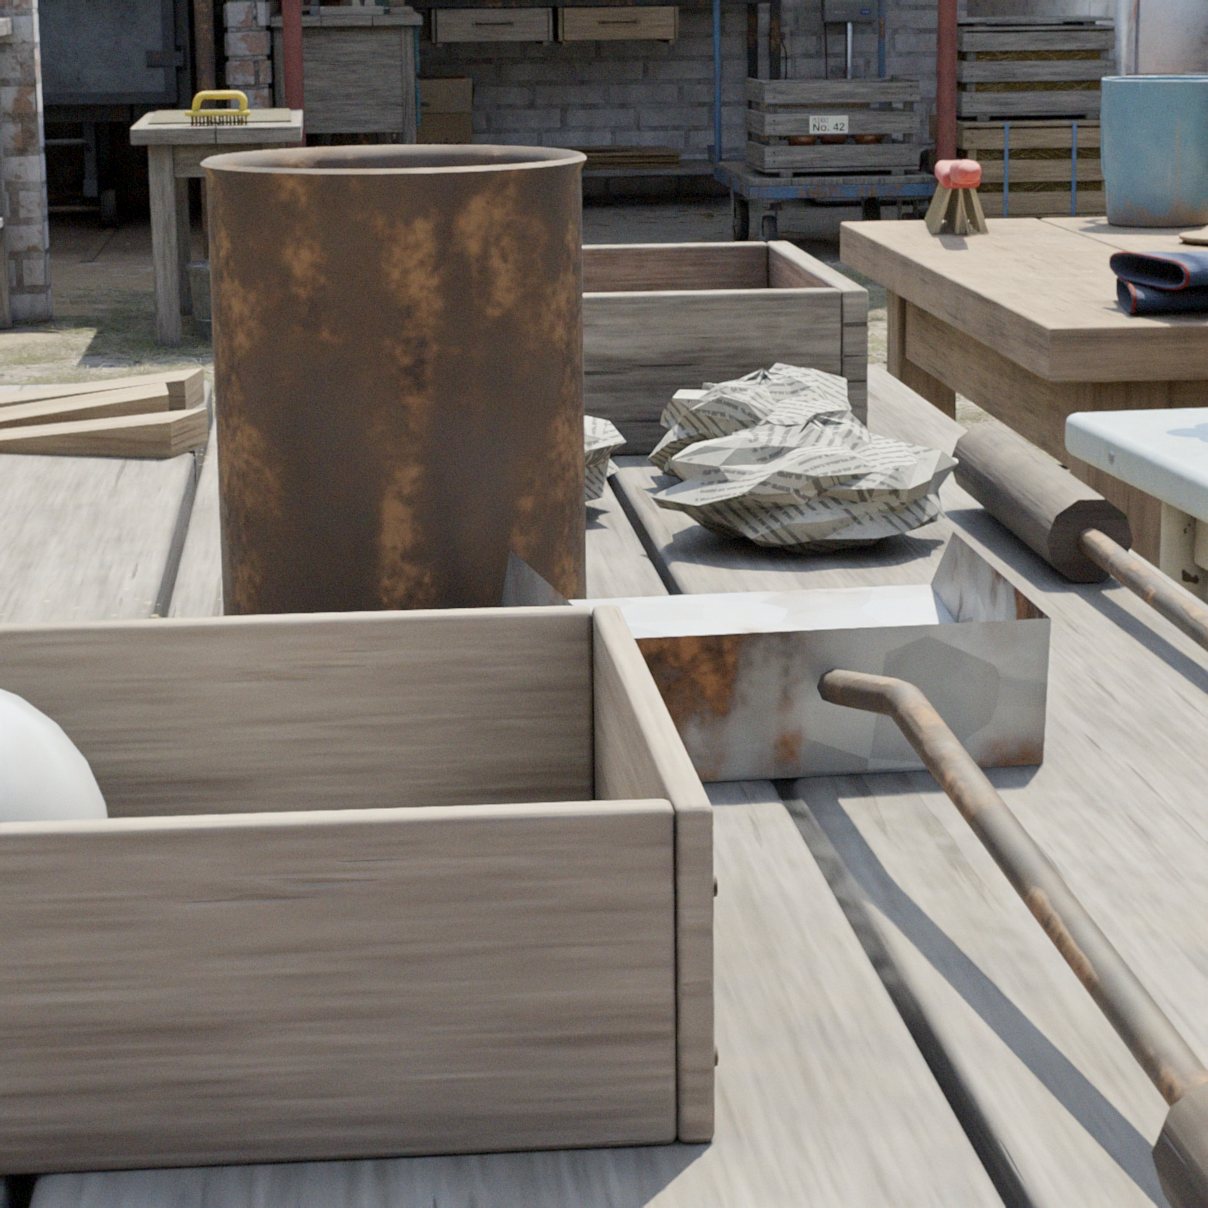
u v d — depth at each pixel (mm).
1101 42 9830
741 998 543
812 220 11282
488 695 606
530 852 463
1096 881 609
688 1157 471
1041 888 521
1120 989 483
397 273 787
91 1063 464
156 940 461
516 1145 473
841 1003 539
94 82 10851
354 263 787
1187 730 725
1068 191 9795
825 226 11027
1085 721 735
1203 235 2771
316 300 791
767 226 9688
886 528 931
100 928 459
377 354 791
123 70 10852
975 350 2652
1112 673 784
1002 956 564
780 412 1040
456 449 799
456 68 12248
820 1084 501
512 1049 469
